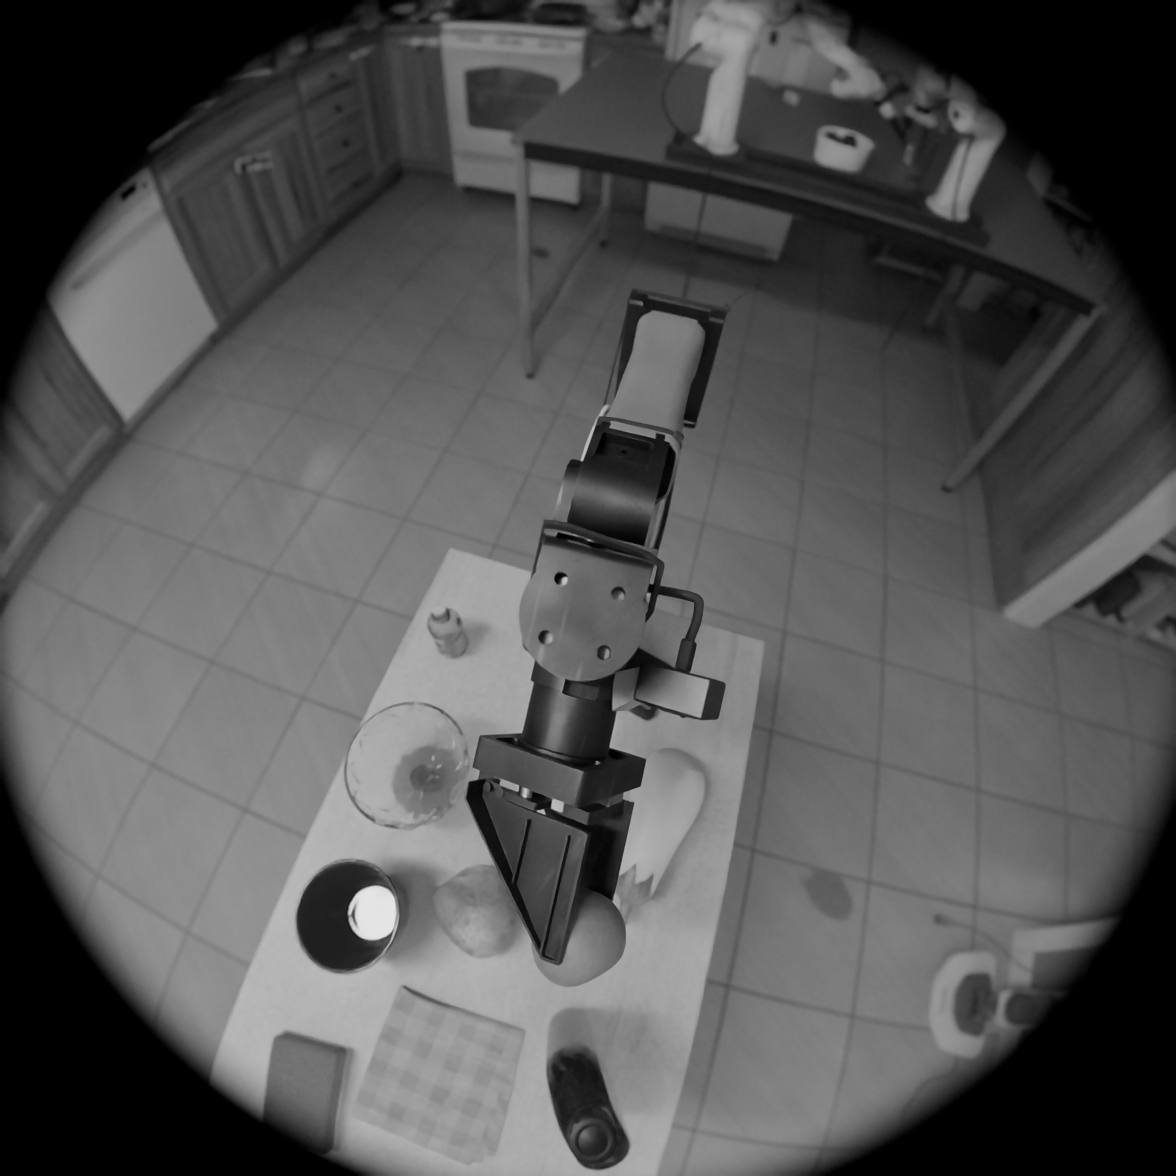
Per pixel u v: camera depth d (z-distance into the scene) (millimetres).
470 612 700
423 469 1967
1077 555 1506
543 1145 432
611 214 2995
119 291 1649
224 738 1450
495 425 2097
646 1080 467
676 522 1920
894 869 1391
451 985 499
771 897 1347
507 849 303
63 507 1759
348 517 1844
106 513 1795
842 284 2799
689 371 416
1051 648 1763
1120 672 1730
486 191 3070
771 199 1394
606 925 292
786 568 1852
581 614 251
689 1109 1101
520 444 2056
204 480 1889
